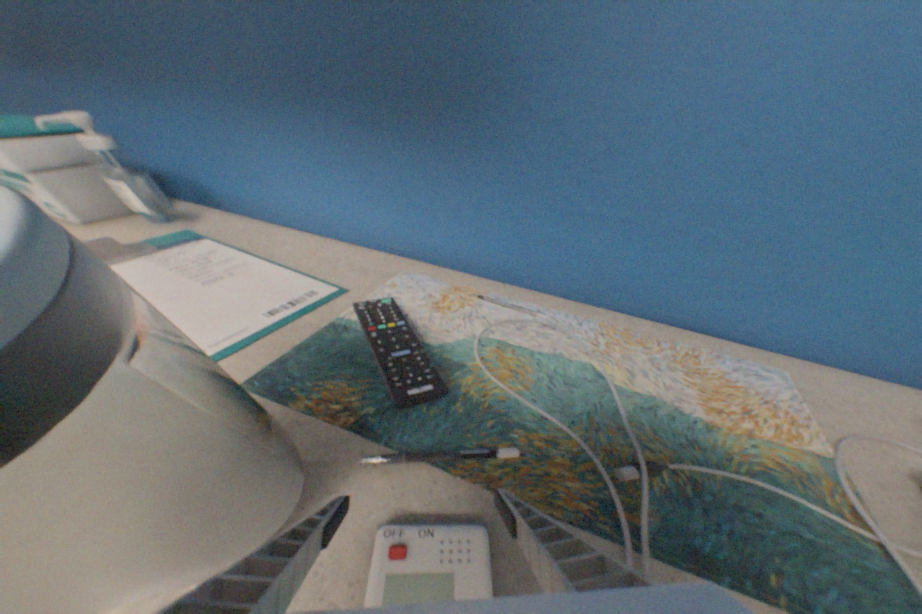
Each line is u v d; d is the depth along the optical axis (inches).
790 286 11.98
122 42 13.98
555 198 12.54
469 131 11.71
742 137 9.15
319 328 12.82
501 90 10.34
